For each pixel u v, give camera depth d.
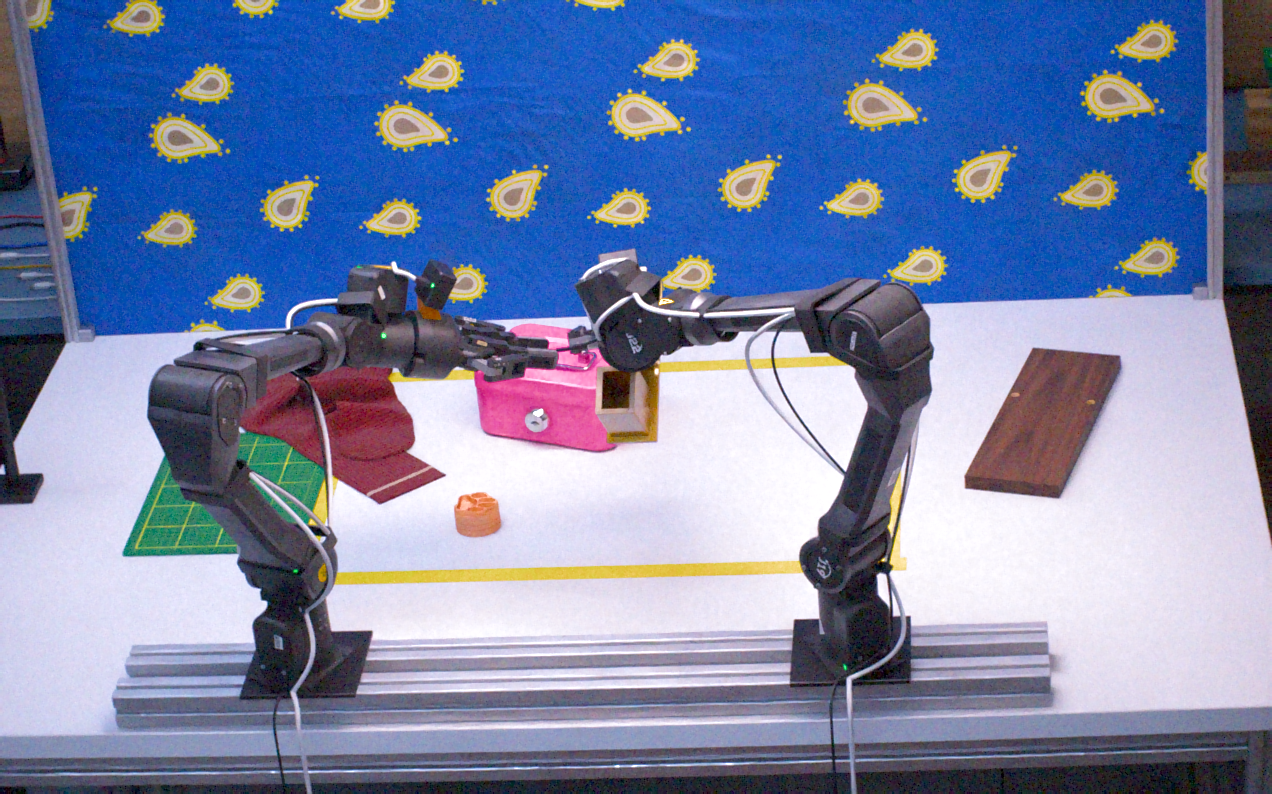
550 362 3.420
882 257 4.052
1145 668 3.258
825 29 3.907
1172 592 3.389
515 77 3.971
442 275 3.332
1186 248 4.010
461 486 3.738
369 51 3.969
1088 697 3.219
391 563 3.587
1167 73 3.897
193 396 3.022
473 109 3.997
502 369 3.365
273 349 3.142
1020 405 3.767
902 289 3.040
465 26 3.943
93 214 4.112
